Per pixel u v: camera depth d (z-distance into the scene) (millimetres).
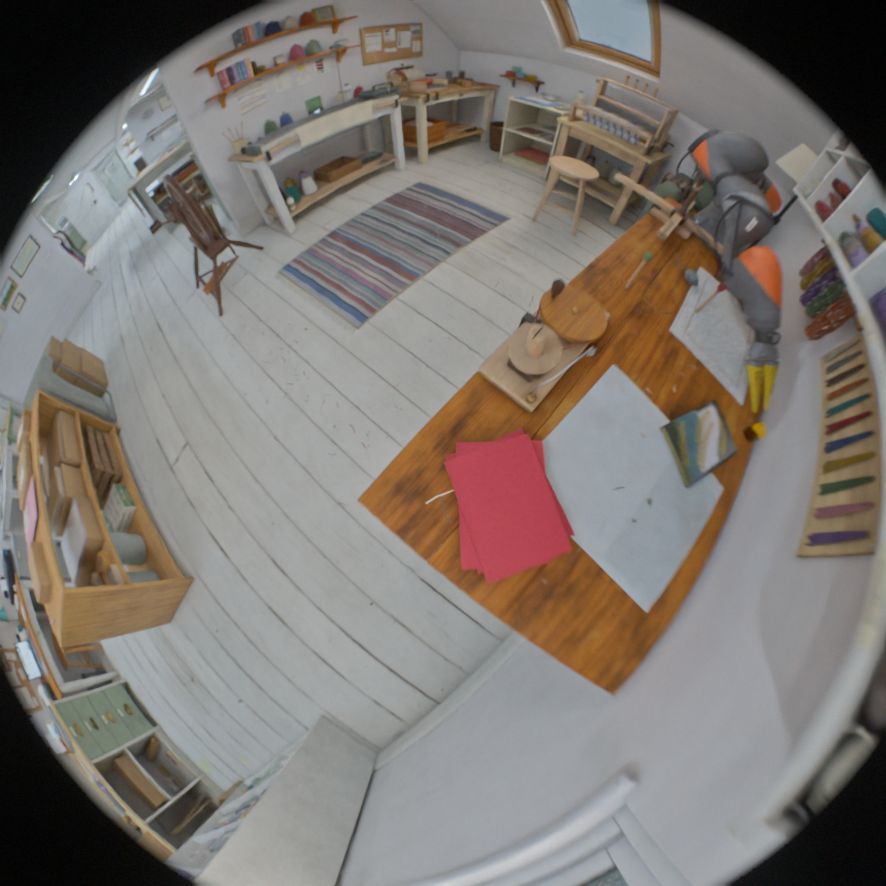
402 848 339
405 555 1222
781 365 612
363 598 1177
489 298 1487
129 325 1438
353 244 1551
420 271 1508
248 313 1439
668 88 566
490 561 479
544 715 604
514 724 656
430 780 627
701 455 558
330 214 1633
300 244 1561
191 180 1429
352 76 884
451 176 1763
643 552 530
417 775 692
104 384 1283
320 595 1169
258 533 1206
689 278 668
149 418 1288
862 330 238
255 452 1279
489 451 515
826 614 182
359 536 1229
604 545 531
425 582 1205
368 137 1519
